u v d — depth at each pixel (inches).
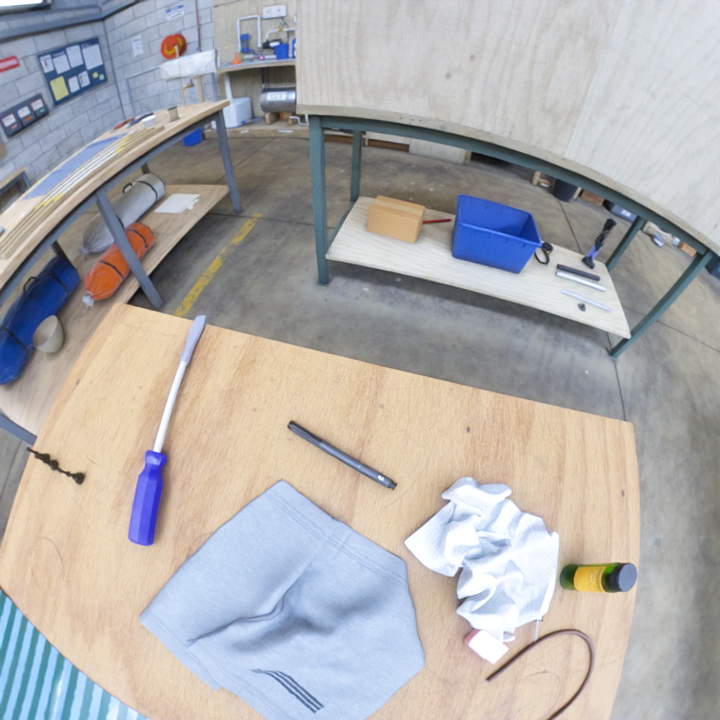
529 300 54.05
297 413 14.25
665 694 17.78
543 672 7.93
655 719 15.26
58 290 41.39
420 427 14.38
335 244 57.69
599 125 24.88
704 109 15.53
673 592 30.17
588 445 14.32
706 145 18.87
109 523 9.99
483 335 58.51
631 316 67.59
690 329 69.46
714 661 18.30
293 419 14.07
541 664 8.20
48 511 9.21
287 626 8.74
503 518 11.54
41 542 8.13
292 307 58.42
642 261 85.67
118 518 10.24
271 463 12.84
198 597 9.10
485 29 20.08
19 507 8.60
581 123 25.70
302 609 9.39
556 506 12.51
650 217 32.63
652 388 55.26
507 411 15.16
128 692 5.35
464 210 59.75
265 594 9.08
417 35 22.50
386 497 12.50
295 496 12.03
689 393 55.52
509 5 16.70
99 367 14.29
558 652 8.45
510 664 8.24
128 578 8.83
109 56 75.90
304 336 54.96
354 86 29.15
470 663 8.54
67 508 9.69
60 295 42.11
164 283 59.96
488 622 8.46
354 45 24.56
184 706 5.83
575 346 59.41
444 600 10.19
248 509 11.51
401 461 13.43
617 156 27.00
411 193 86.84
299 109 32.47
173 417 13.40
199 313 56.02
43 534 8.42
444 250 59.48
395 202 58.33
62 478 10.44
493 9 17.69
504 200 91.73
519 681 7.80
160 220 60.95
